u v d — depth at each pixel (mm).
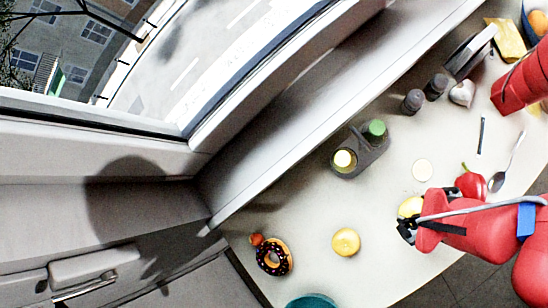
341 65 390
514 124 332
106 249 253
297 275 533
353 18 302
